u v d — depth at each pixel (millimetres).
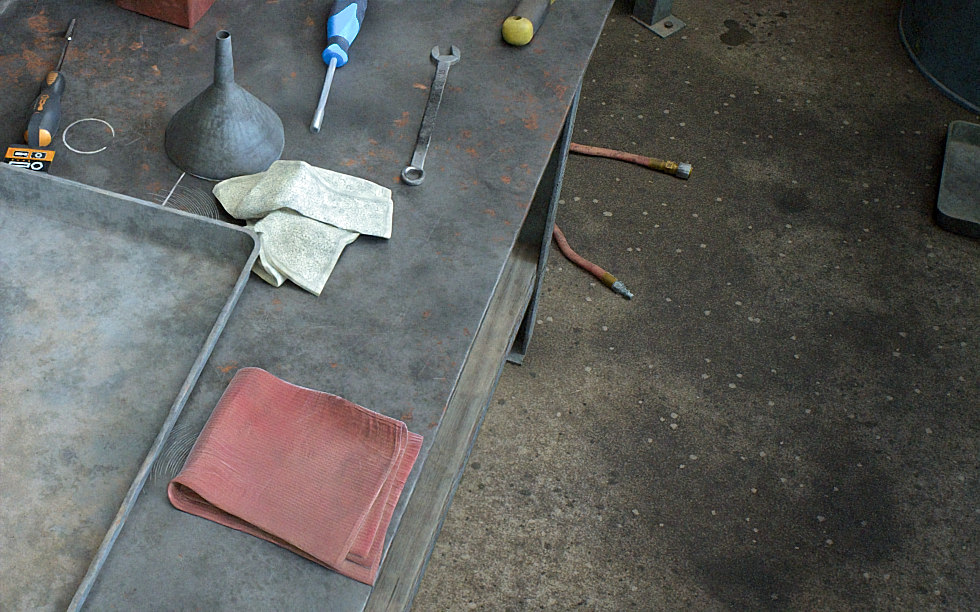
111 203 1437
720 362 2470
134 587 1185
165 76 1623
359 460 1252
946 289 2565
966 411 2385
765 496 2286
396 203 1476
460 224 1453
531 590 2186
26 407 1312
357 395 1312
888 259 2617
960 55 2848
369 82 1606
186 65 1635
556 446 2363
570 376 2459
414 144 1535
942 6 2862
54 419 1302
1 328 1377
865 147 2817
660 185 2764
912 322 2516
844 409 2395
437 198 1479
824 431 2366
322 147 1536
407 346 1348
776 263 2619
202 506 1233
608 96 2942
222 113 1490
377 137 1544
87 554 1206
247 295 1398
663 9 3070
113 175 1517
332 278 1409
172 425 1280
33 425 1298
